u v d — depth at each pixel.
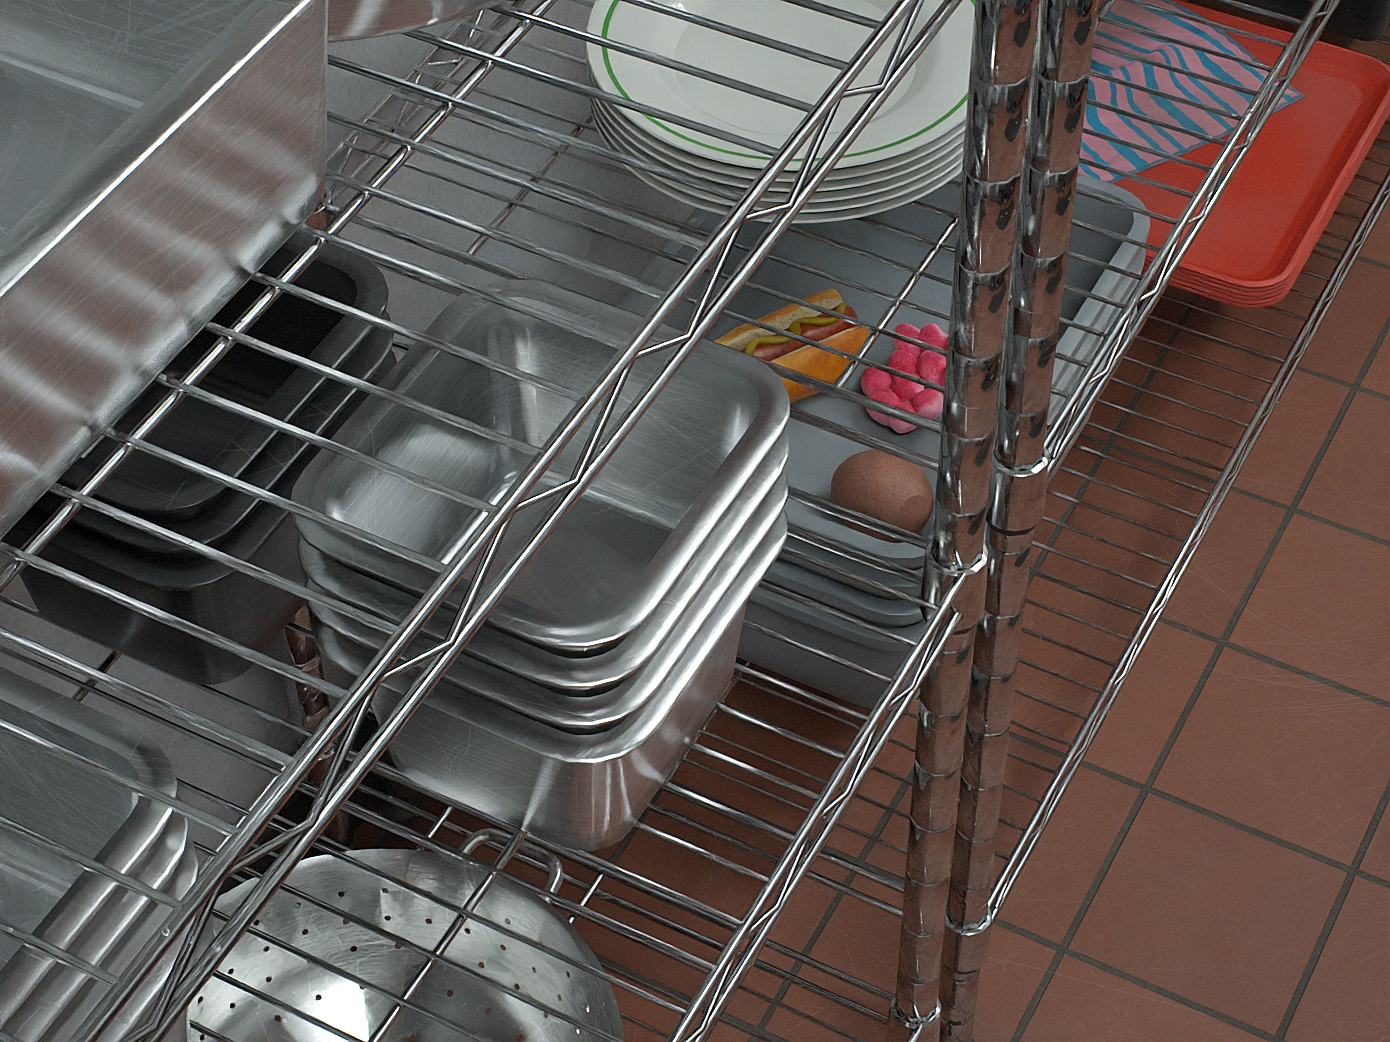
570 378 1.149
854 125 0.888
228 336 0.784
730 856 1.827
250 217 0.777
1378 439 2.090
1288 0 2.183
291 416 1.121
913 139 1.381
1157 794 1.858
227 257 0.775
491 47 1.628
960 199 1.096
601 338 0.781
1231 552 2.011
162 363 0.765
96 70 0.855
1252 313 2.191
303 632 1.234
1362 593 1.981
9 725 0.684
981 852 1.534
